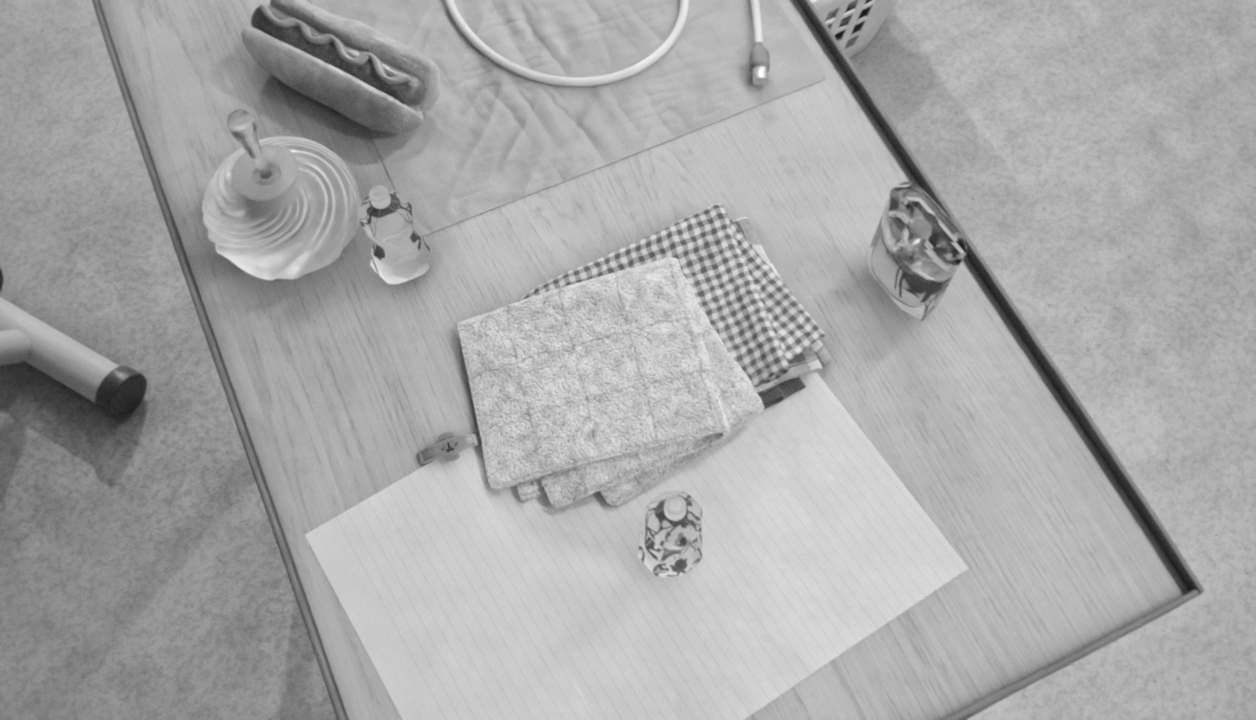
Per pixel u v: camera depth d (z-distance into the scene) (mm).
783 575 722
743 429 762
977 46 1895
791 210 832
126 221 1764
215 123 864
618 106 869
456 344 789
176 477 1596
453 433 762
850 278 809
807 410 768
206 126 863
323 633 709
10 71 1884
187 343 1679
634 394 744
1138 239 1745
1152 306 1698
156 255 1740
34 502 1581
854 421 764
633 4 909
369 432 763
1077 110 1842
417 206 833
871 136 858
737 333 773
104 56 1894
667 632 708
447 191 839
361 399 772
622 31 898
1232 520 1564
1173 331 1682
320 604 716
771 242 821
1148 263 1728
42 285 1719
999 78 1868
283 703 1471
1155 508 1572
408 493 745
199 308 790
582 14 905
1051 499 742
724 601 715
